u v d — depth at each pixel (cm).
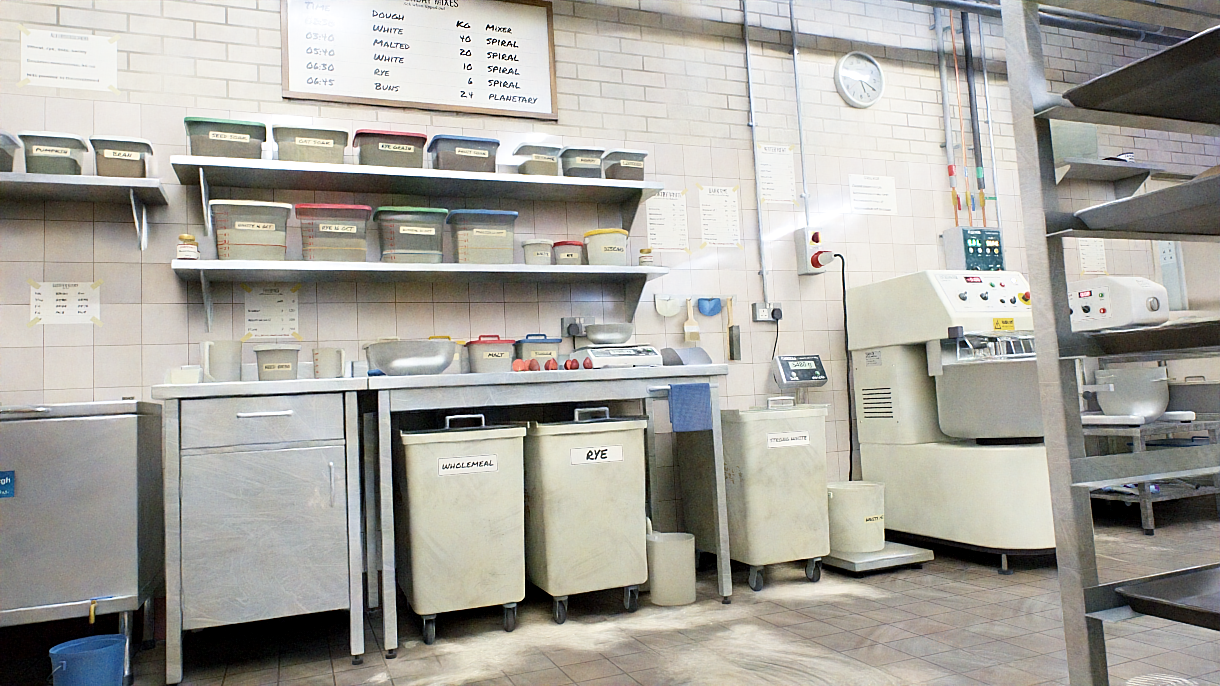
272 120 318.6
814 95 417.4
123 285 294.0
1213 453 80.1
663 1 389.9
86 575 234.8
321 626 294.0
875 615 268.9
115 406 241.7
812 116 415.6
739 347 378.7
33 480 232.4
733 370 383.4
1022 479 315.0
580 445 279.3
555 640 260.3
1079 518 72.8
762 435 308.4
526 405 344.7
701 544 340.3
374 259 327.6
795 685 208.5
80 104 294.8
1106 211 72.2
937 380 348.0
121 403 242.4
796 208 406.1
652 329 370.0
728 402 380.6
